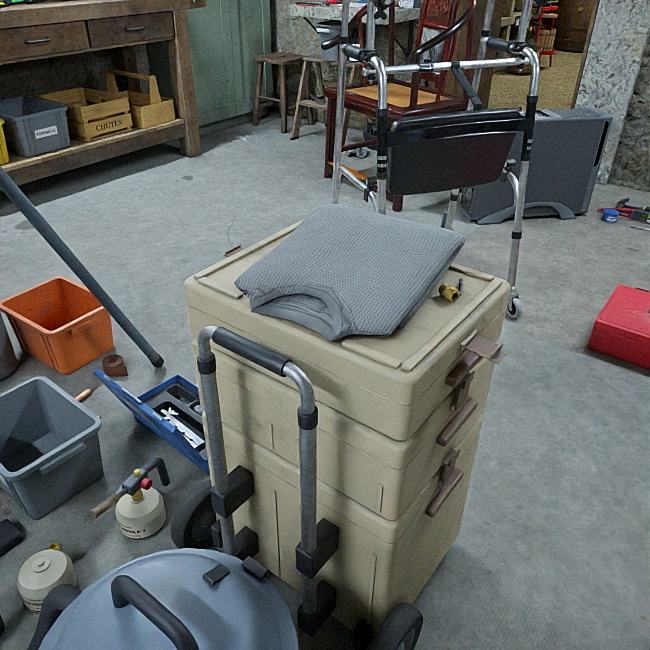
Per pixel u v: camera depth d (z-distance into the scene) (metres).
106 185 3.257
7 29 2.598
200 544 1.313
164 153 3.733
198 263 2.499
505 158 1.949
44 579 1.189
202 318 0.981
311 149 3.824
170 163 3.573
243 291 0.905
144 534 1.348
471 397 1.012
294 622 1.202
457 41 3.816
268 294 0.893
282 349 0.888
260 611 0.787
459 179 1.936
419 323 0.872
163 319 2.137
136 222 2.846
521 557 1.331
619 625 1.202
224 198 3.110
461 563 1.317
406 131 1.730
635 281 2.397
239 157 3.678
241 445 1.088
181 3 3.235
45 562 1.210
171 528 1.258
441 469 1.023
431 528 1.103
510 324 2.126
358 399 0.830
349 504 0.961
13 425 1.554
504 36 5.904
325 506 1.005
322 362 0.842
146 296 2.270
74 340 1.829
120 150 3.274
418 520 1.009
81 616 0.753
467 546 1.354
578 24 6.822
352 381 0.821
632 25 2.918
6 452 1.562
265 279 0.909
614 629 1.195
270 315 0.873
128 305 2.215
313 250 0.961
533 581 1.282
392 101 2.910
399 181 1.856
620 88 3.068
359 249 0.964
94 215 2.912
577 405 1.763
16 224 2.817
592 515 1.429
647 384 1.847
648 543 1.364
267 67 4.270
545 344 2.024
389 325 0.813
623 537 1.377
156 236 2.717
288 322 0.871
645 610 1.229
